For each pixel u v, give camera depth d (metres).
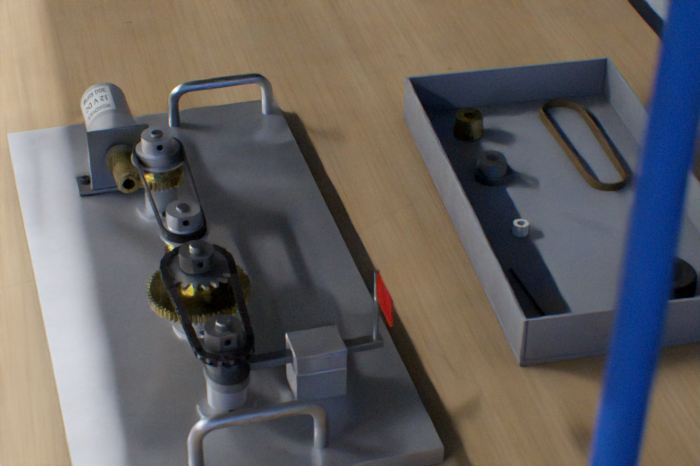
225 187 1.074
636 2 1.420
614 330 0.340
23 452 0.873
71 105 1.189
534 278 1.002
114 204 1.056
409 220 1.063
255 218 1.043
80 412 0.883
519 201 1.075
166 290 0.929
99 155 1.052
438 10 1.321
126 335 0.940
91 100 1.095
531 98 1.186
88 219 1.042
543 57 1.253
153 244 1.018
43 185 1.075
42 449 0.876
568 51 1.262
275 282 0.984
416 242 1.042
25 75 1.227
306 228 1.034
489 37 1.281
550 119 1.166
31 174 1.087
